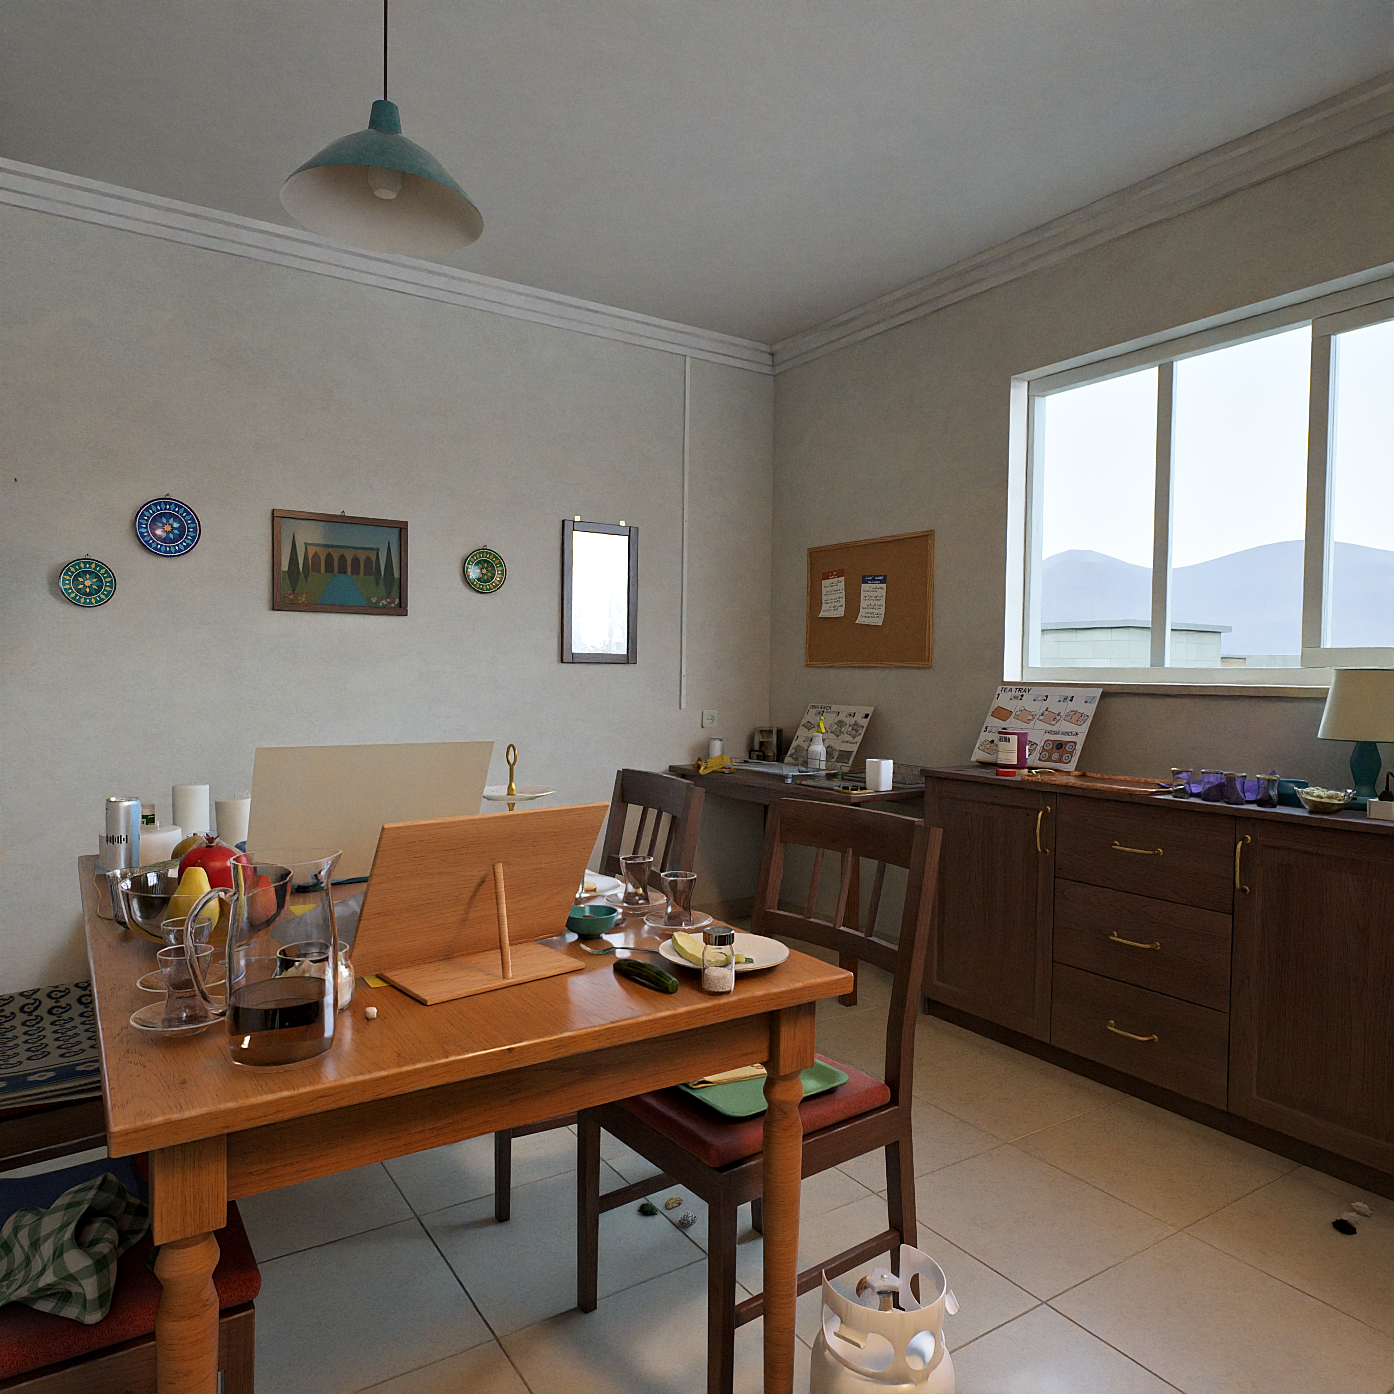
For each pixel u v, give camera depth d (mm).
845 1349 1369
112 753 3238
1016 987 3019
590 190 3117
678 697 4447
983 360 3629
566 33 2350
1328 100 2570
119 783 3252
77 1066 1680
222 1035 1106
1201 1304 1826
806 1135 1573
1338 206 2624
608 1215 2097
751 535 4642
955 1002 3224
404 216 1838
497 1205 2071
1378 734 2374
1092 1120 2578
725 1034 1326
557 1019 1171
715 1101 1602
